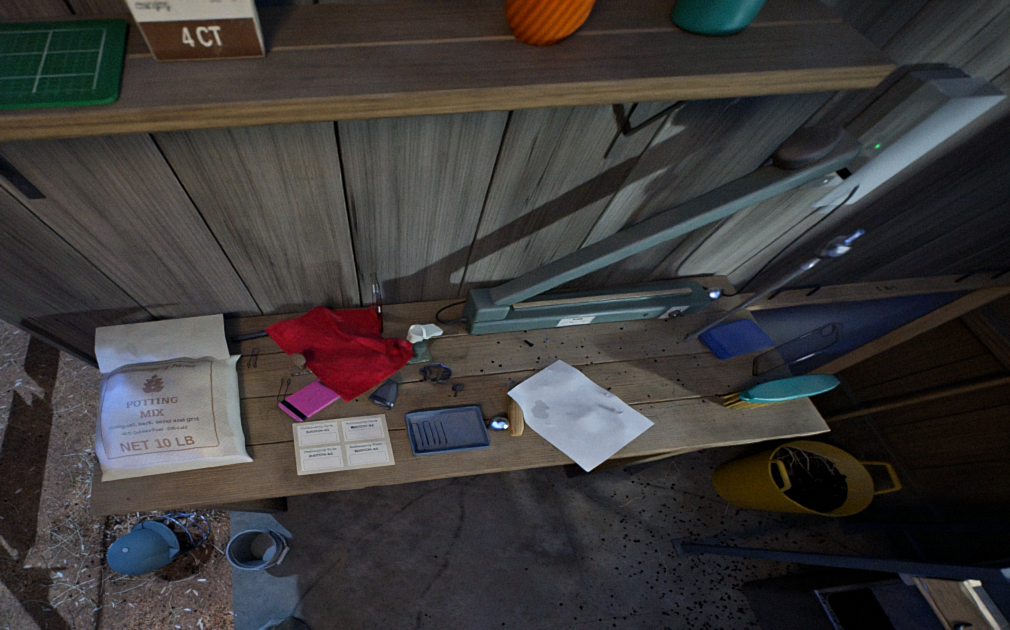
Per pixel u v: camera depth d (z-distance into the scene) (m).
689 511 1.510
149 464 0.608
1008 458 1.180
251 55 0.302
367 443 0.682
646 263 0.789
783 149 0.454
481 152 0.501
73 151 0.440
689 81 0.305
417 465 0.670
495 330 0.752
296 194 0.531
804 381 0.667
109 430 0.595
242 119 0.294
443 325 0.785
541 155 0.516
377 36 0.320
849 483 1.322
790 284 0.948
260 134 0.446
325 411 0.708
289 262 0.662
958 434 1.271
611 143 0.511
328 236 0.614
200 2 0.270
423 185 0.541
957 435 1.274
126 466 0.603
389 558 1.431
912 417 1.372
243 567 1.241
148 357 0.681
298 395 0.707
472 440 0.686
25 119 0.277
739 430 0.702
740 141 0.531
